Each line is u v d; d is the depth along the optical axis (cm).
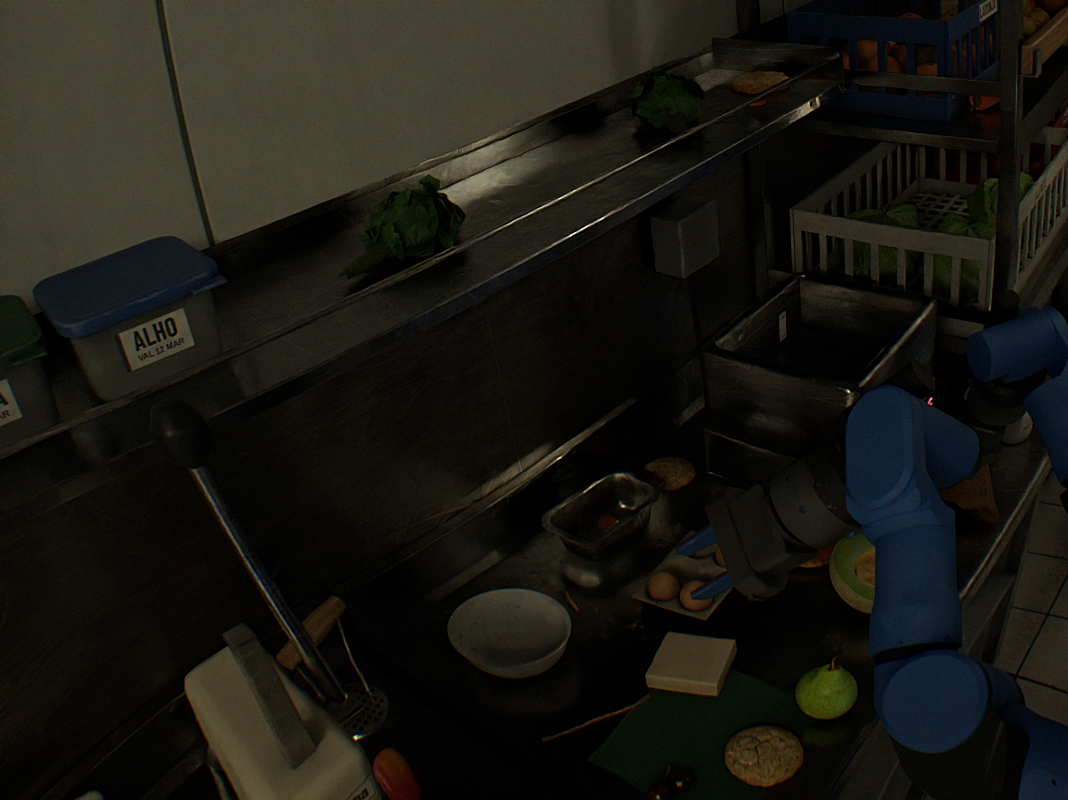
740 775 75.4
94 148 78.2
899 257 159.6
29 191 71.9
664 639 98.2
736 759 77.3
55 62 74.4
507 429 125.0
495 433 123.1
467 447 118.9
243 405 66.8
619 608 108.0
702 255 147.7
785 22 176.8
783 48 149.5
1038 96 156.5
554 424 132.8
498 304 123.0
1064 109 215.4
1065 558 193.7
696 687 89.6
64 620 70.8
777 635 99.6
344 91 102.8
